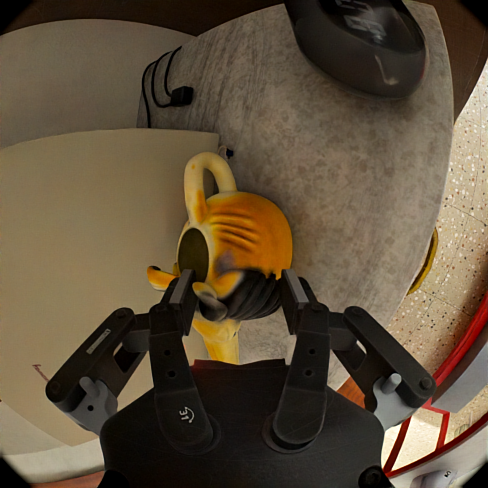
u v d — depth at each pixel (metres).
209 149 0.190
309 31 0.054
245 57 0.145
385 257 0.118
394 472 0.253
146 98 0.277
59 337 0.126
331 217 0.139
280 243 0.143
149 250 0.183
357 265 0.133
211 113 0.192
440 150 0.076
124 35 0.209
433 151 0.079
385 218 0.113
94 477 0.194
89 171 0.117
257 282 0.126
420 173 0.090
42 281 0.108
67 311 0.131
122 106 0.302
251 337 0.231
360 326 0.075
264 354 0.223
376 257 0.122
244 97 0.160
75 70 0.187
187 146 0.172
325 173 0.134
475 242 0.487
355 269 0.135
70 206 0.114
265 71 0.138
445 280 0.618
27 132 0.175
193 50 0.185
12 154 0.062
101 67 0.223
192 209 0.138
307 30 0.055
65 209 0.112
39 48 0.091
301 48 0.068
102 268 0.151
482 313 0.393
